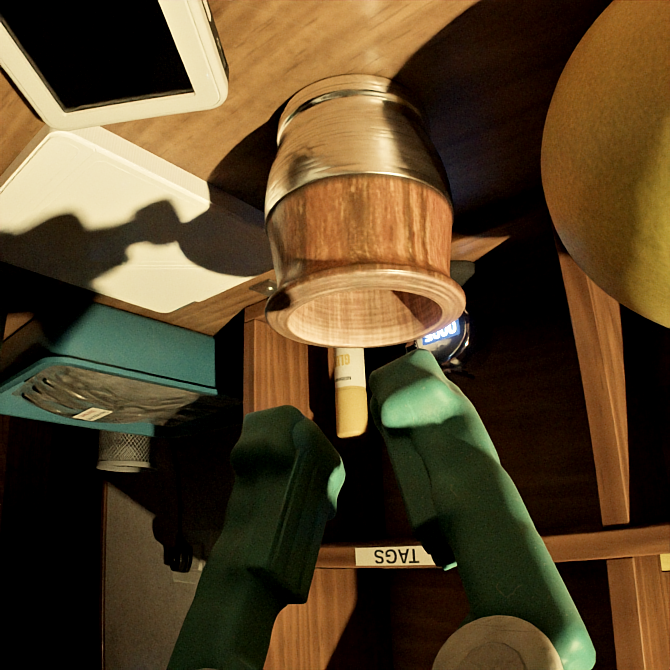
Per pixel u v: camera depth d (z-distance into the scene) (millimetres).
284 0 190
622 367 311
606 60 143
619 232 149
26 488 2923
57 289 414
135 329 457
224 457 916
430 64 223
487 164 292
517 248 355
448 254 223
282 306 211
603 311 301
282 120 241
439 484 96
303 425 126
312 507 120
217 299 449
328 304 258
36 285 405
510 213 325
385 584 500
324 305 257
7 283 398
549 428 444
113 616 1034
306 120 227
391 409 110
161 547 976
